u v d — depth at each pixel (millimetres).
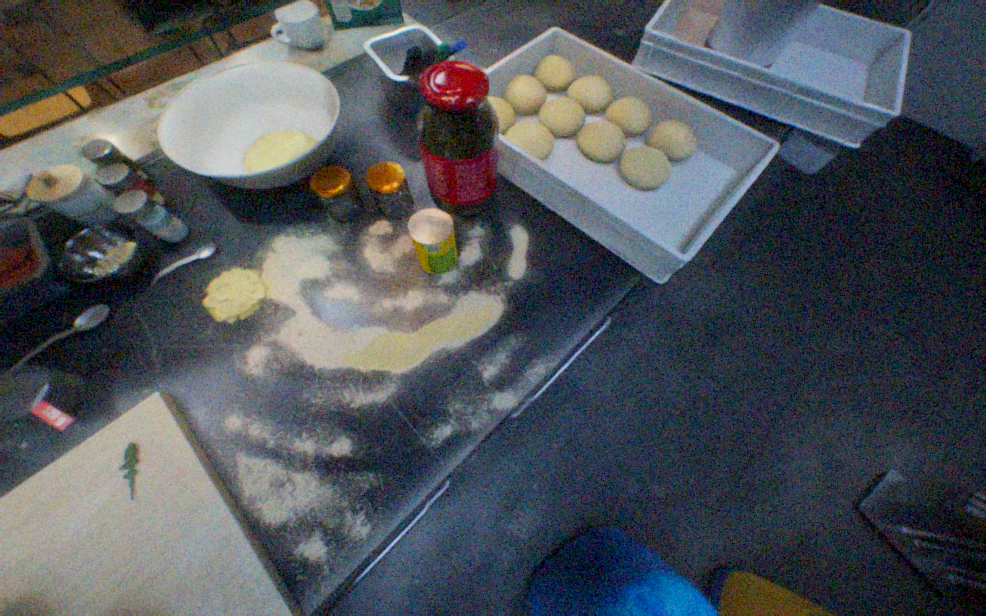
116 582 406
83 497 441
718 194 699
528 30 939
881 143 2156
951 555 1192
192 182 683
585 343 676
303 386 527
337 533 450
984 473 1371
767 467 1354
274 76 686
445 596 1155
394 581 1168
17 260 556
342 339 559
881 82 811
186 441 472
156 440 471
